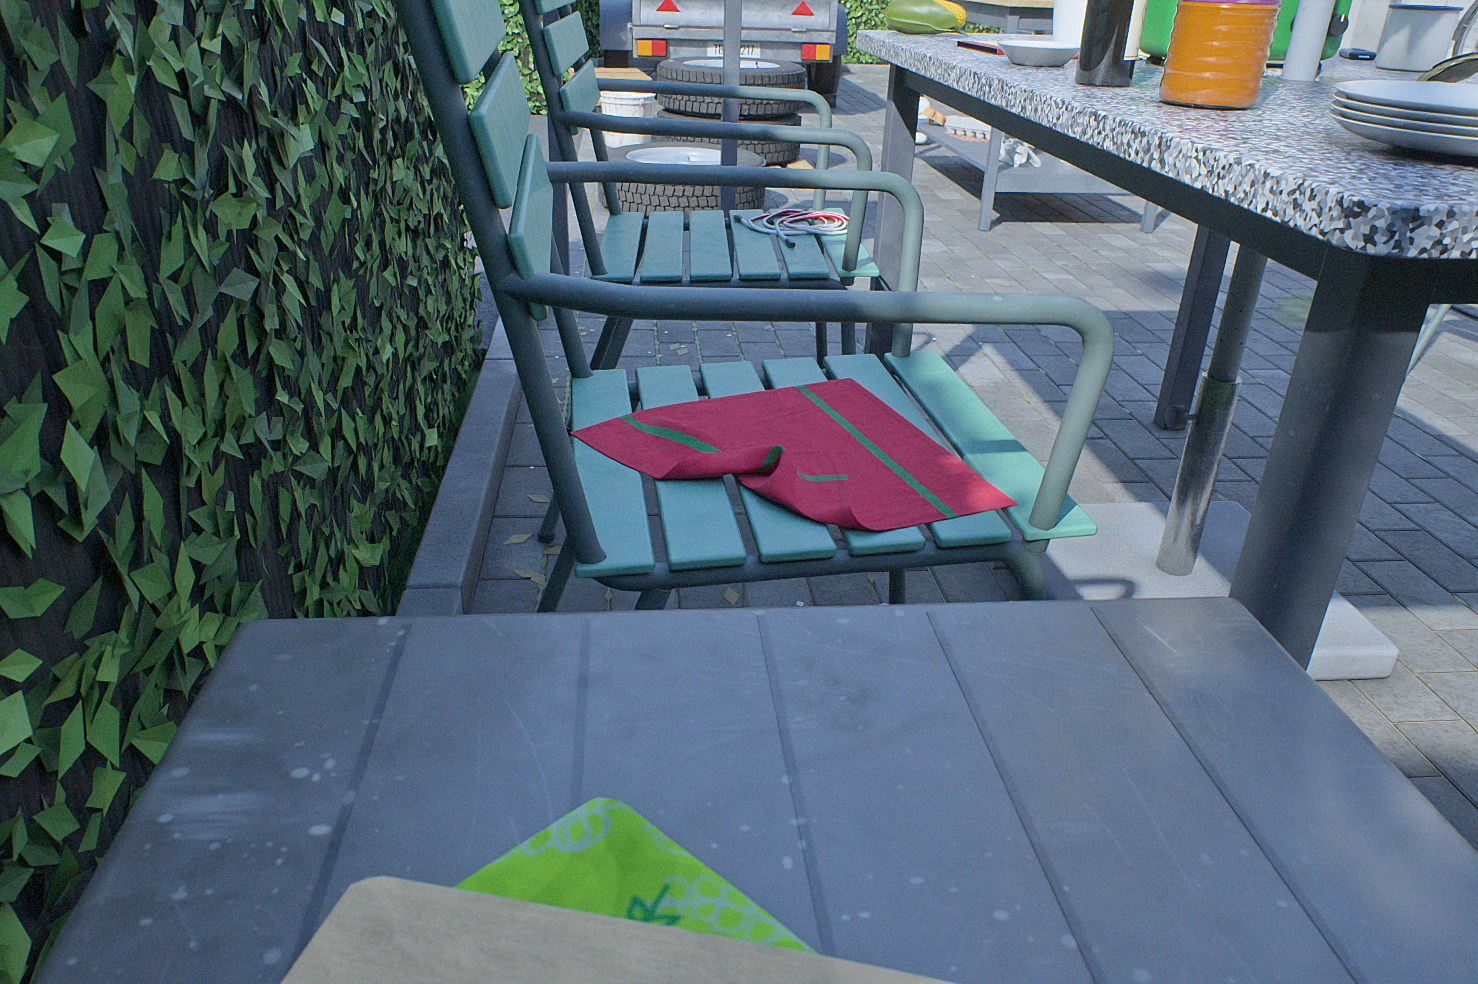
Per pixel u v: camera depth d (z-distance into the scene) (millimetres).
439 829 397
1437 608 1617
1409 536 1824
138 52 752
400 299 1667
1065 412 799
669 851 389
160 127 820
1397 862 397
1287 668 506
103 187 726
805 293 707
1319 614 787
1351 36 6131
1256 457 2106
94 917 357
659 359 2508
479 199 678
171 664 811
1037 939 361
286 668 482
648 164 1111
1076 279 3264
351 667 485
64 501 652
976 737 454
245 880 373
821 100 1852
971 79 1264
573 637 511
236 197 977
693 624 524
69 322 655
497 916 359
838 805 415
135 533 770
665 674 487
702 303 694
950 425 1037
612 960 343
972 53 1485
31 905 631
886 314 715
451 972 339
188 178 855
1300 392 738
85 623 693
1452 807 1229
